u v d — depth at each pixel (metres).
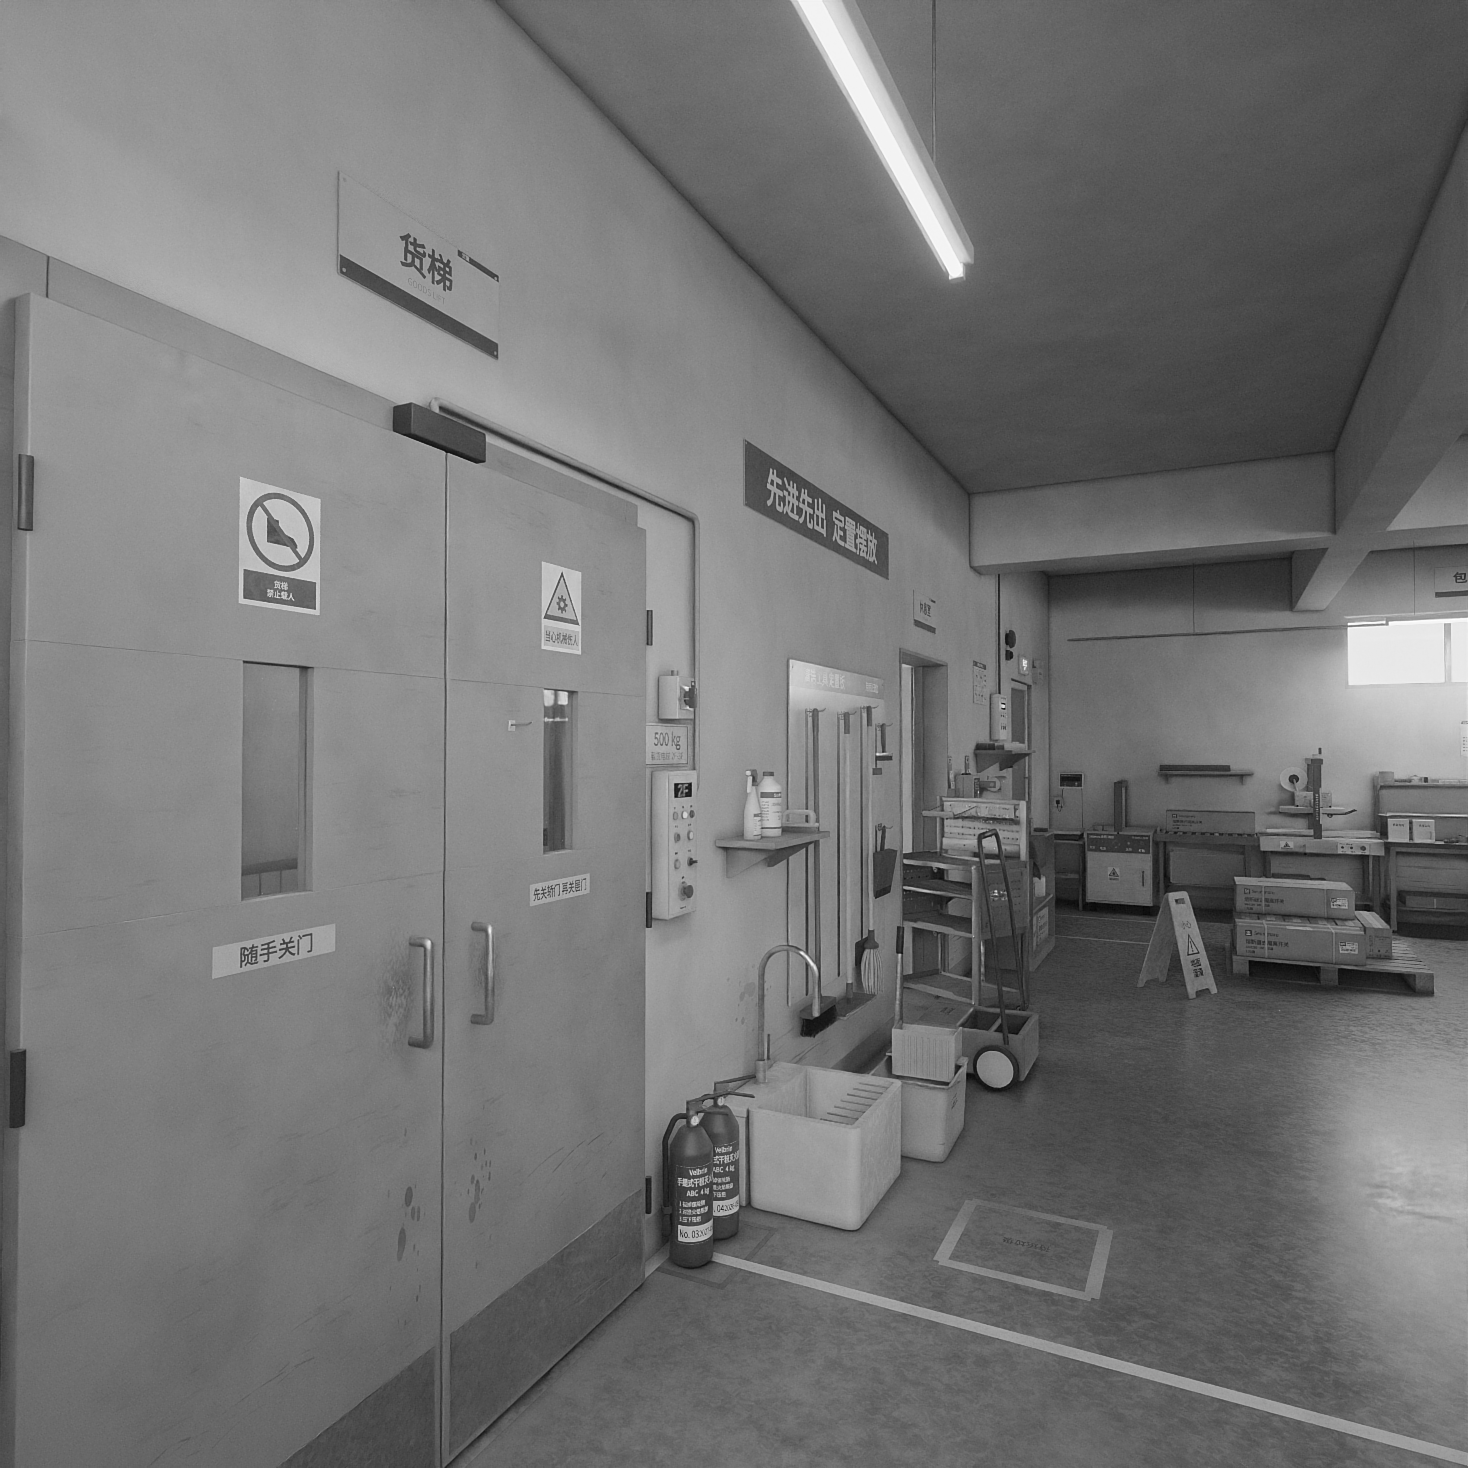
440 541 1.998
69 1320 1.342
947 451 5.672
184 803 1.497
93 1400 1.370
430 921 1.964
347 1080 1.774
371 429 1.836
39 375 1.317
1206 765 9.026
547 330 2.429
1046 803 9.554
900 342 4.155
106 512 1.395
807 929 3.908
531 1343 2.239
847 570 4.408
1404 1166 3.456
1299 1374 2.305
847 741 4.216
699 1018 3.115
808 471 3.992
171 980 1.477
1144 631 9.335
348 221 1.865
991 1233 2.976
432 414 1.965
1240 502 5.875
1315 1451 2.052
